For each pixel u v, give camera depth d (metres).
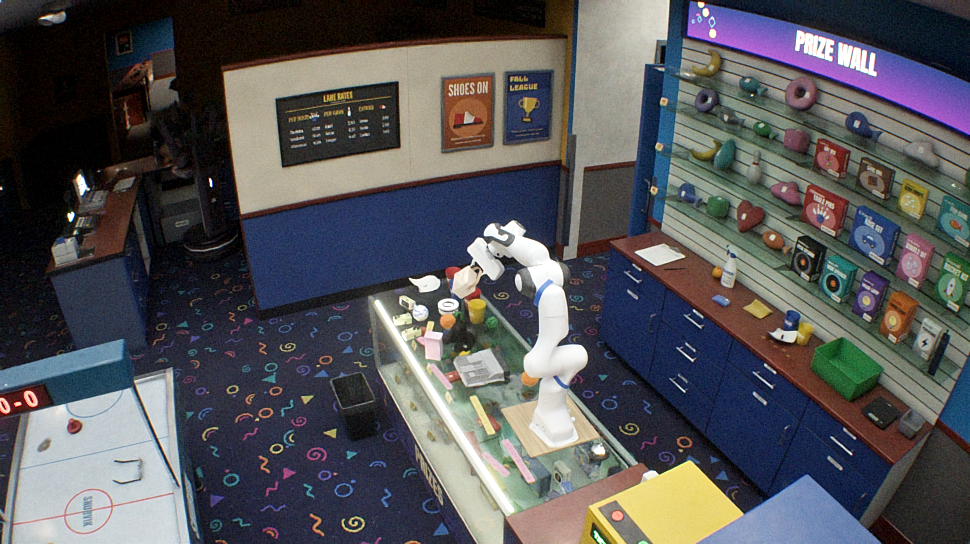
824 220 2.761
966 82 1.876
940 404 2.399
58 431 2.479
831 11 2.518
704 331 3.446
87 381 1.789
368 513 3.203
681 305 3.593
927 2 1.753
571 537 2.045
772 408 3.027
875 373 2.649
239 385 4.101
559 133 5.253
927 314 2.421
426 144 4.755
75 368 1.754
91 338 4.136
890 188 2.386
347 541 3.022
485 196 5.236
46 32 7.099
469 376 2.789
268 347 4.509
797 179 3.056
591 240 5.831
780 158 3.132
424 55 4.364
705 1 3.236
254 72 3.845
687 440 3.728
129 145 9.780
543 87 4.944
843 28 2.490
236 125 3.977
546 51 4.789
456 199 5.123
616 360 4.465
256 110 3.994
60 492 2.143
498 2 5.642
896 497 2.756
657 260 3.900
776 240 3.234
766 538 1.232
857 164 2.646
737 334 3.185
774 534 1.240
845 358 2.931
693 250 4.033
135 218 5.086
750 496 3.284
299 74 4.010
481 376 2.793
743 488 3.344
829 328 3.067
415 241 5.145
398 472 3.486
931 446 2.509
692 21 3.395
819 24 2.622
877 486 2.387
